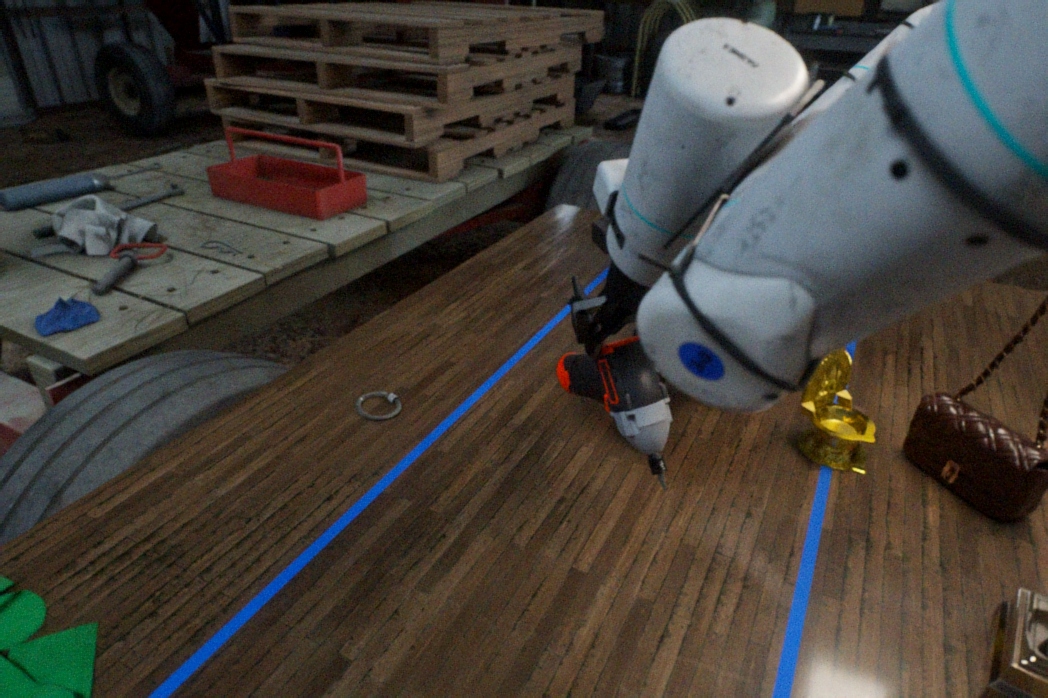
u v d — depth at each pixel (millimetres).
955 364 1123
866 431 862
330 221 1904
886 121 248
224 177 2010
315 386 1013
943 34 228
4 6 6223
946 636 654
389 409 965
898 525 786
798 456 895
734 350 350
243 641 628
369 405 972
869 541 762
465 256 3815
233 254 1659
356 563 714
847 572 721
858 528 780
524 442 906
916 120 236
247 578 693
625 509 797
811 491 834
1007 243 244
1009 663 575
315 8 2596
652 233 507
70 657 605
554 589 691
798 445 912
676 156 441
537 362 1092
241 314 1629
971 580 716
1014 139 213
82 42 7043
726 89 402
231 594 675
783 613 672
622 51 9742
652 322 385
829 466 872
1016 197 225
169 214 1920
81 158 5465
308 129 2378
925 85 232
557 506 799
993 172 223
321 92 2303
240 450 875
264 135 1993
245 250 1695
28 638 624
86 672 594
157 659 610
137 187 2140
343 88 2328
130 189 2110
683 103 410
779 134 424
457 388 1018
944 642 648
